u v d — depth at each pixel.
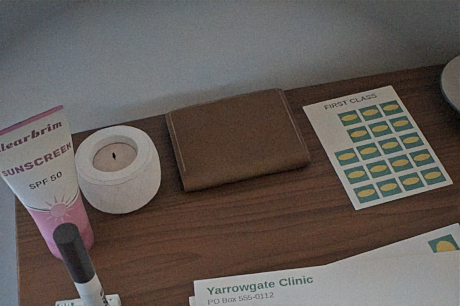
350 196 0.593
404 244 0.557
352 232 0.575
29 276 0.585
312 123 0.641
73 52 0.630
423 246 0.554
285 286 0.545
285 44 0.666
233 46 0.658
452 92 0.626
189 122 0.633
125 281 0.572
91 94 0.676
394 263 0.546
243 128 0.623
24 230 0.611
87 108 0.690
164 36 0.635
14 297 0.931
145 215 0.605
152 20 0.617
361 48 0.685
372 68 0.710
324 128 0.637
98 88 0.672
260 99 0.640
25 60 0.627
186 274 0.570
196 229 0.592
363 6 0.641
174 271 0.572
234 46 0.658
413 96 0.650
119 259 0.584
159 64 0.661
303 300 0.538
